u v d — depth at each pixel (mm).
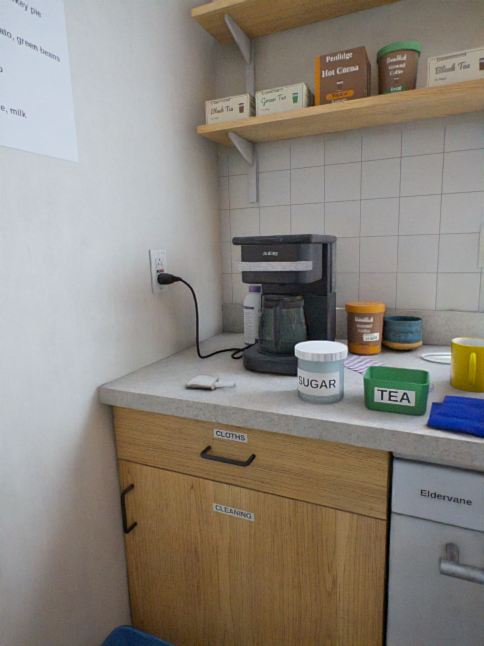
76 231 836
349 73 1028
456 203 1112
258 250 917
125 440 949
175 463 899
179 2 1131
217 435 840
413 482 685
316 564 798
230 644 925
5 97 683
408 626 737
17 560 745
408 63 999
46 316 778
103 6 876
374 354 1092
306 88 1069
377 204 1193
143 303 1045
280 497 805
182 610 968
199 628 956
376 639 773
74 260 834
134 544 996
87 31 839
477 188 1086
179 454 890
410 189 1152
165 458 909
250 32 1206
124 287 977
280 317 910
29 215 736
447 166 1106
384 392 715
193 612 955
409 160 1140
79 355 858
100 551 942
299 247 881
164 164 1101
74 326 842
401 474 691
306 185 1267
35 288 754
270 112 1095
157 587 989
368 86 1090
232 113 1138
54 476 813
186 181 1204
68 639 865
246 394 834
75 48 813
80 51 824
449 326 1157
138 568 1005
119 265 957
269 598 858
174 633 993
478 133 1065
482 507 647
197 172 1258
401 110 1018
